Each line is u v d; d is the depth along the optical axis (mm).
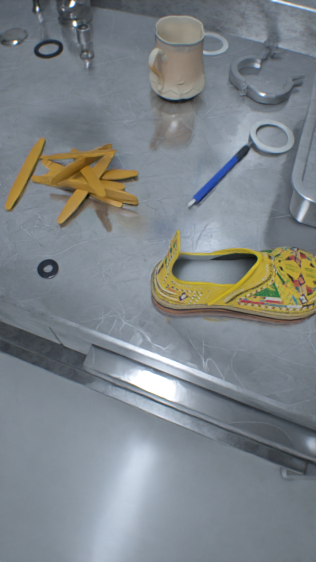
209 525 1079
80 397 1234
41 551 1052
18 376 1264
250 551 1046
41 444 1176
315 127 561
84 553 1051
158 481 1130
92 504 1106
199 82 568
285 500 1102
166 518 1089
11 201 509
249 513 1090
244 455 1157
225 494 1113
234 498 1108
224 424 452
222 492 1116
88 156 496
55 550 1053
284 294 407
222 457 1156
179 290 414
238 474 1135
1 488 1124
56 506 1104
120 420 1203
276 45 633
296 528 1068
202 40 512
